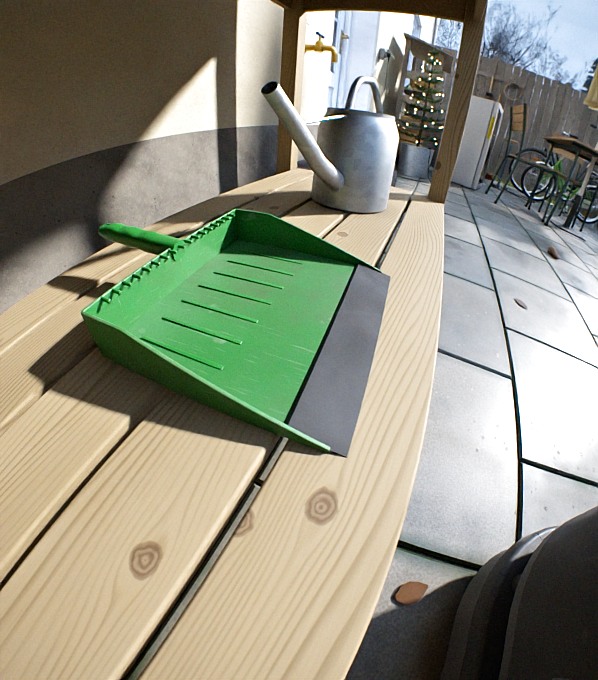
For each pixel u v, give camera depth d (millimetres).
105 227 282
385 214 525
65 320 248
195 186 689
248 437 177
